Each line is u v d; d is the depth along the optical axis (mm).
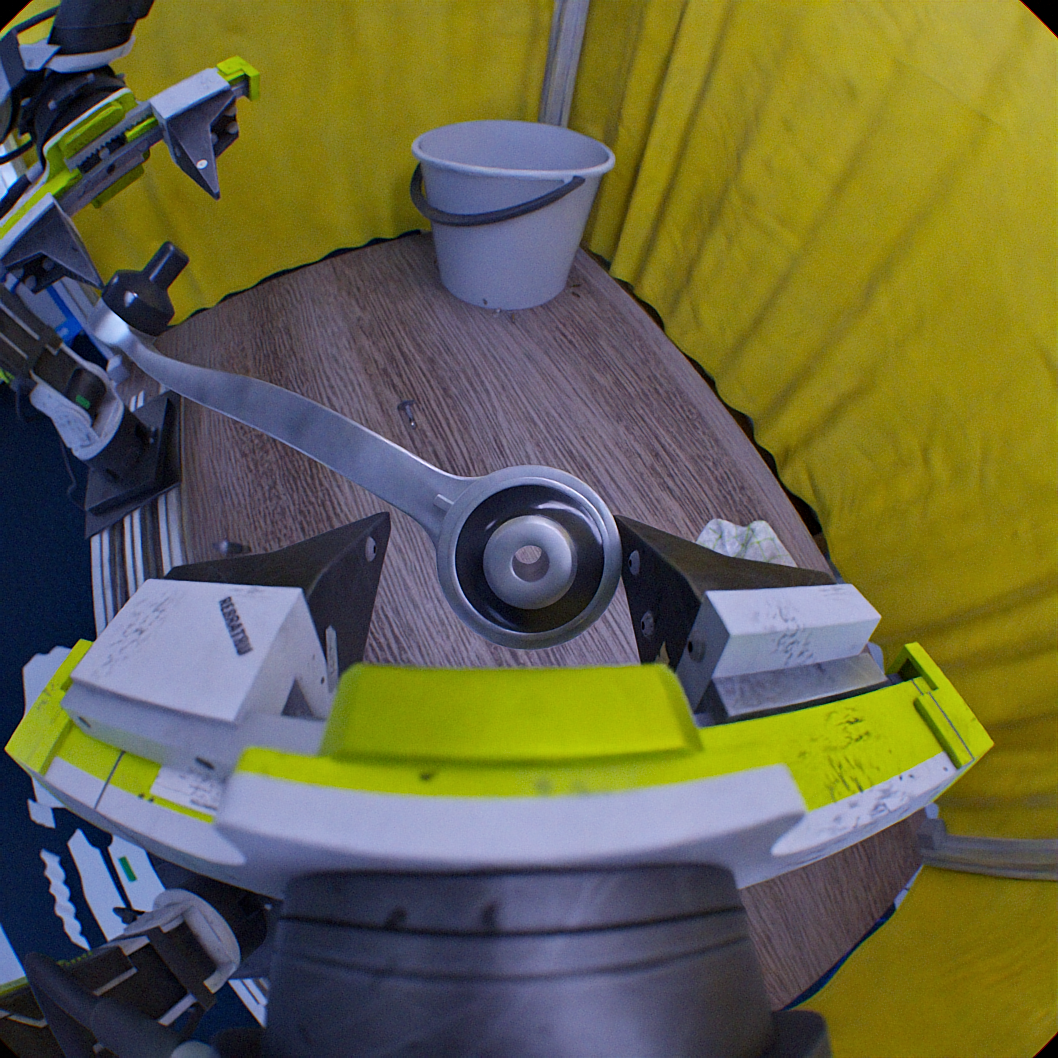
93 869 658
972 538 291
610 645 431
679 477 517
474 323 584
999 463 231
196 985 111
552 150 500
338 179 511
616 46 351
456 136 459
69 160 60
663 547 96
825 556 625
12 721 769
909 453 348
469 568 111
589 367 571
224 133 117
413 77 389
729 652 62
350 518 454
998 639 265
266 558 79
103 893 627
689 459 529
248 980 213
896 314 287
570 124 534
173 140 94
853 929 295
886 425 358
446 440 503
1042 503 196
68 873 600
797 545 500
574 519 110
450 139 458
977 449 256
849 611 64
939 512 318
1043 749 193
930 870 305
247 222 490
